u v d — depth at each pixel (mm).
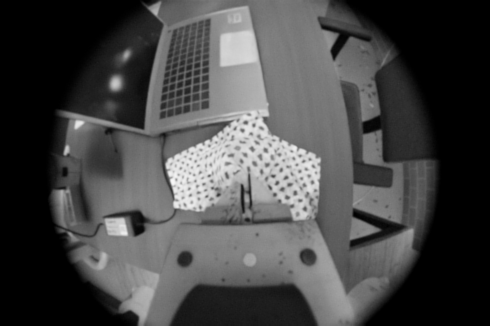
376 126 407
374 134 834
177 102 187
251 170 115
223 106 178
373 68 847
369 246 229
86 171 232
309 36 186
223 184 111
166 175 201
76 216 203
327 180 173
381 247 224
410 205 692
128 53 140
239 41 182
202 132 197
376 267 221
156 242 198
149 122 188
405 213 730
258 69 175
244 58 179
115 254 211
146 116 182
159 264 196
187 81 187
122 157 216
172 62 195
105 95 120
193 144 198
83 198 231
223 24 189
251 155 118
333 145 174
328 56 180
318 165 162
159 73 197
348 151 171
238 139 124
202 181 176
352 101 433
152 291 277
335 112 176
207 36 190
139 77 164
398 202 775
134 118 162
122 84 140
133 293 261
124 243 208
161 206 200
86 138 239
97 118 113
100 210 220
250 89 175
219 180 122
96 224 221
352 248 242
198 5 222
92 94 104
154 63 189
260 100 172
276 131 185
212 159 137
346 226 166
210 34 190
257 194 79
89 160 232
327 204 171
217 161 122
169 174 196
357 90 444
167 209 198
